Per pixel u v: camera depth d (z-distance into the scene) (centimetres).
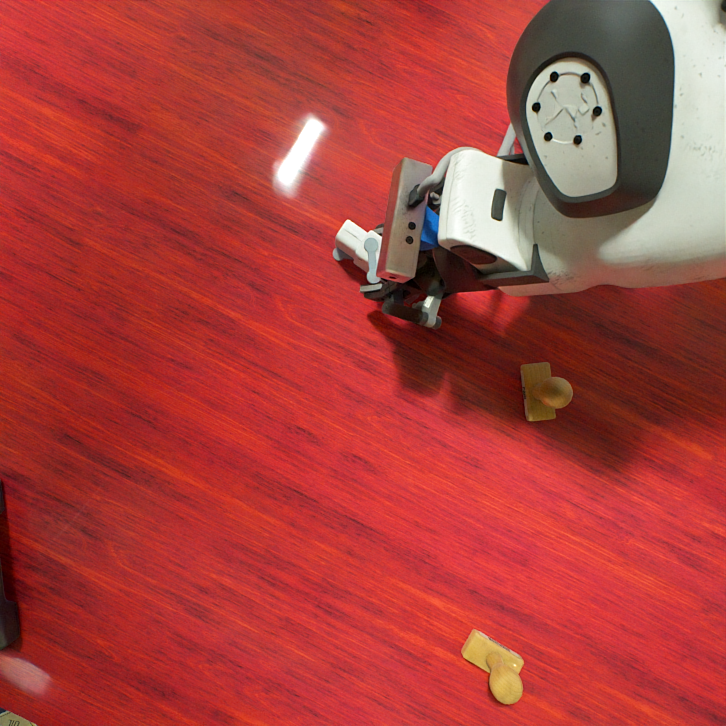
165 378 57.8
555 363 57.8
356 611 57.1
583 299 58.0
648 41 23.5
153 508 57.4
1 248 58.2
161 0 59.0
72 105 58.6
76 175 58.4
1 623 54.2
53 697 56.9
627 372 57.8
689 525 57.3
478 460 57.5
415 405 57.7
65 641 57.0
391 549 57.3
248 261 58.1
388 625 57.1
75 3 58.9
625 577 57.2
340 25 58.9
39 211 58.3
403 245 39.1
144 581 57.2
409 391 57.7
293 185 58.4
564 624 57.0
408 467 57.5
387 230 40.0
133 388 57.8
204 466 57.5
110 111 58.6
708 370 57.8
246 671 56.9
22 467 57.5
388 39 58.8
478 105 58.6
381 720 56.8
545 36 25.9
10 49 58.8
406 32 58.8
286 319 58.0
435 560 57.2
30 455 57.6
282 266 58.1
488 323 57.9
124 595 57.2
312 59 58.8
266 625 57.1
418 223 39.5
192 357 57.9
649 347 57.9
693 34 24.0
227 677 56.9
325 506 57.4
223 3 58.9
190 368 57.8
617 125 25.1
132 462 57.6
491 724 56.8
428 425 57.6
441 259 41.7
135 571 57.2
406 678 56.9
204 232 58.2
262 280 58.1
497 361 57.8
